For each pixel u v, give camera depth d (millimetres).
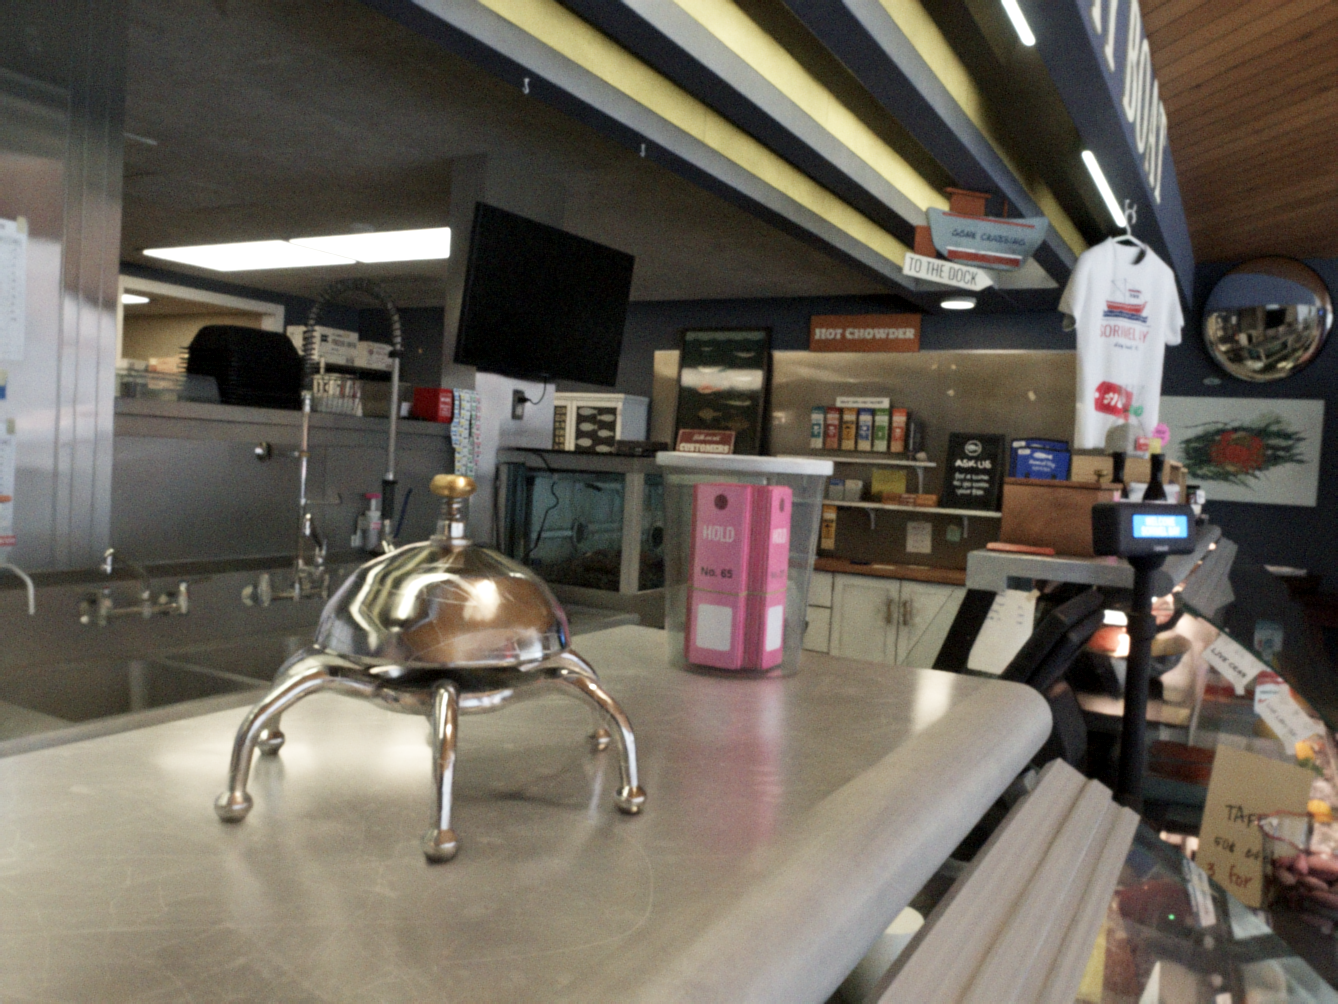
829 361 6265
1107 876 544
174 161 3993
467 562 409
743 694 625
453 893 325
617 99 2785
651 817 403
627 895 330
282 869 335
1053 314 5641
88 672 2347
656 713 566
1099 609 1687
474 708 403
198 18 2594
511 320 3573
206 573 2695
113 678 2399
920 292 5234
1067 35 2100
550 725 529
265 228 5194
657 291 6480
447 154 3685
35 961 270
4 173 2260
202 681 2358
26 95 2289
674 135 3057
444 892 325
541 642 405
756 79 2601
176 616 2625
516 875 341
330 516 3118
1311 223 4488
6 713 1939
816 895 349
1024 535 1957
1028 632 1824
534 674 416
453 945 291
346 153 3746
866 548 6154
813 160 3061
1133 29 2654
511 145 3531
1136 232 3716
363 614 391
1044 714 680
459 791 421
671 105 3029
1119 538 1496
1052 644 1422
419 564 404
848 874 372
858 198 3464
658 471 3600
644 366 6900
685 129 3109
